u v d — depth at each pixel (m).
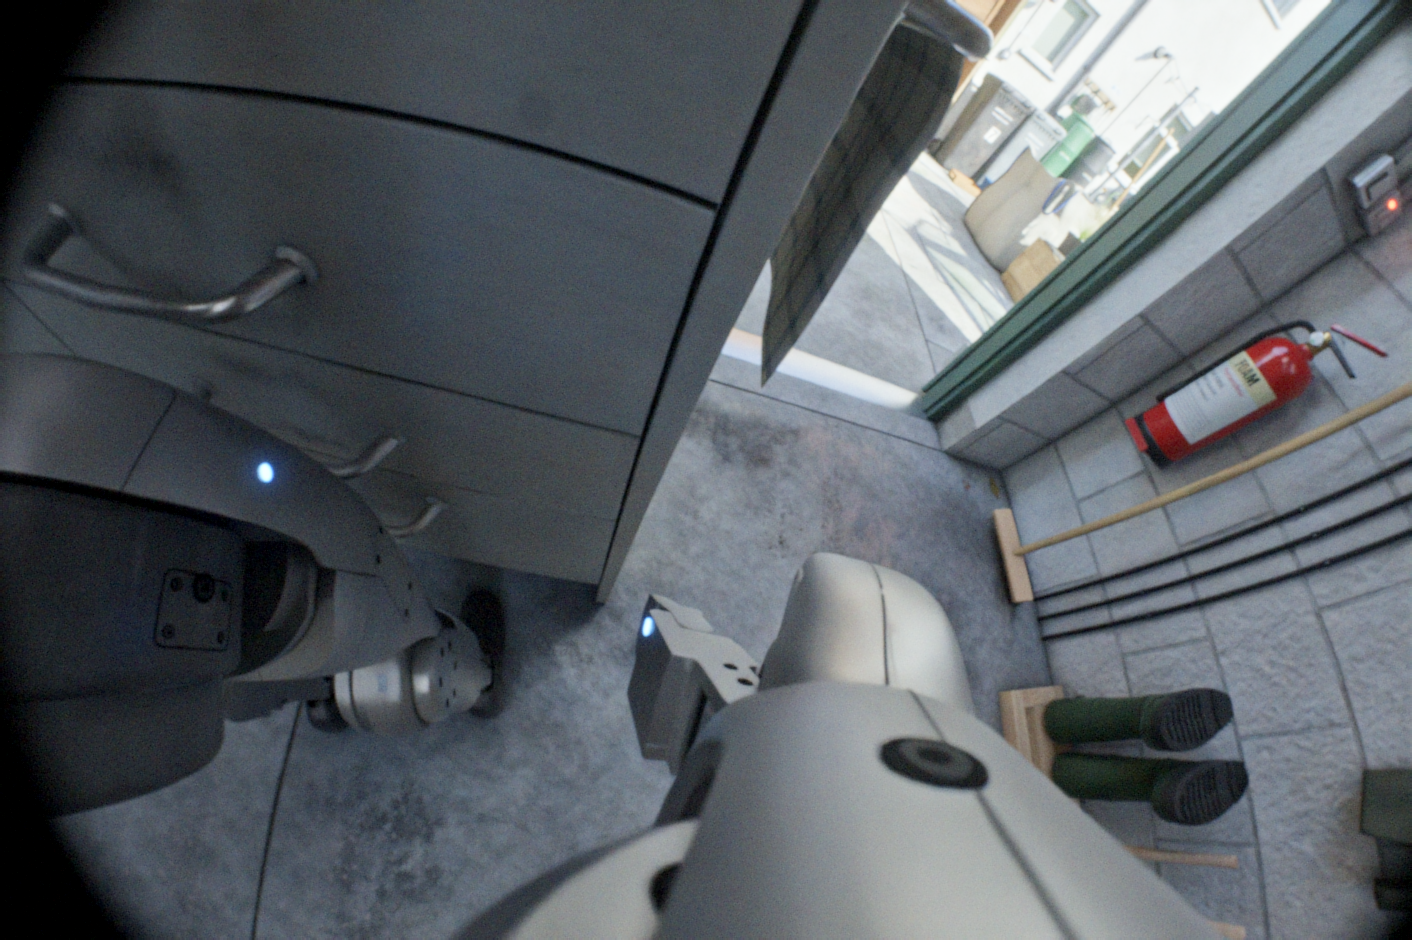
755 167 0.107
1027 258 2.304
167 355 0.162
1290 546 0.566
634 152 0.104
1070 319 0.932
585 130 0.098
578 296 0.148
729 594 0.801
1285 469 0.607
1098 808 0.765
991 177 3.787
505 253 0.131
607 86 0.088
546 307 0.153
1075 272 0.889
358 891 0.347
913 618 0.073
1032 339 1.014
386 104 0.084
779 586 0.851
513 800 0.499
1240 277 0.629
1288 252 0.551
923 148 0.185
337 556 0.140
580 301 0.150
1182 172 0.632
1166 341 0.816
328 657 0.135
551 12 0.072
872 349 1.425
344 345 0.167
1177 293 0.697
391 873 0.380
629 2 0.072
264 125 0.079
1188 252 0.656
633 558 0.761
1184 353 0.835
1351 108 0.333
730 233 0.126
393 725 0.245
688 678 0.086
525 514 0.347
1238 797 0.456
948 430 1.293
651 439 0.233
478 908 0.402
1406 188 0.341
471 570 0.635
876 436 1.201
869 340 1.447
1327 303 0.541
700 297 0.148
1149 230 0.708
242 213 0.102
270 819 0.340
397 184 0.105
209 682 0.068
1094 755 0.747
